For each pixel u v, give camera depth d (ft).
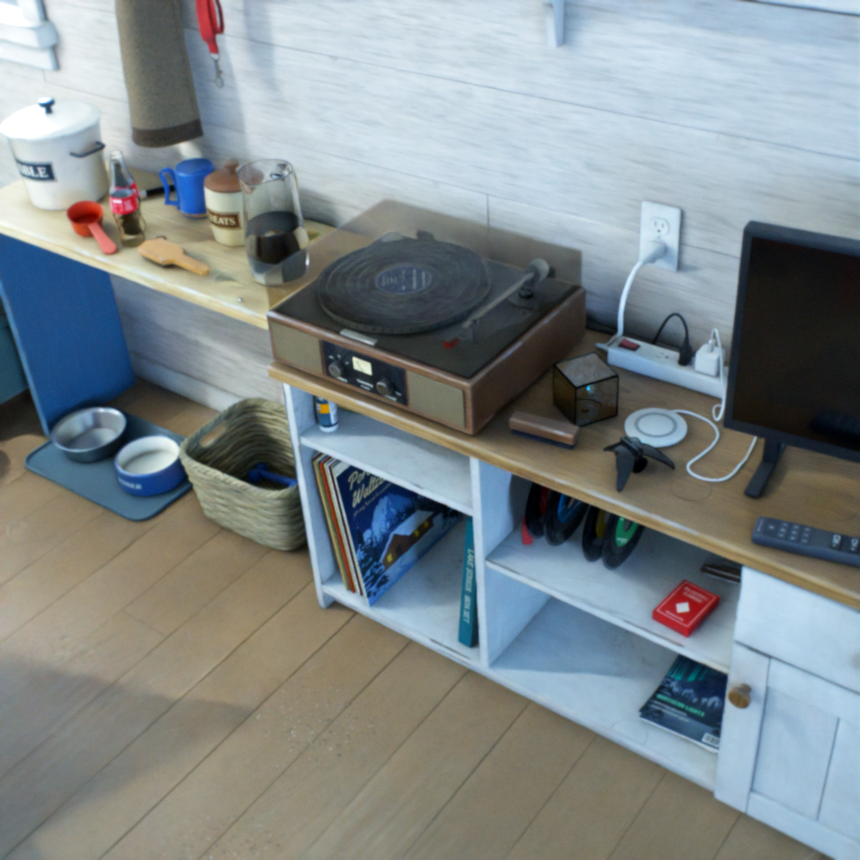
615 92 6.059
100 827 6.624
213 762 6.938
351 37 6.937
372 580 7.531
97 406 10.002
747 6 5.412
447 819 6.524
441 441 6.144
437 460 6.780
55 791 6.842
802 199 5.739
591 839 6.367
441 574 7.777
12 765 7.014
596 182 6.417
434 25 6.531
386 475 6.733
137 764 6.962
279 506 8.056
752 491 5.535
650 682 6.925
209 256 7.603
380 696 7.266
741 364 5.459
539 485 6.388
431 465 6.746
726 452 5.842
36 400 9.487
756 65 5.530
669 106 5.914
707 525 5.417
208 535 8.595
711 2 5.506
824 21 5.237
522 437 6.047
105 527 8.742
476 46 6.434
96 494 9.045
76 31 8.464
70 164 8.103
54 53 8.754
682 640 5.994
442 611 7.501
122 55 7.579
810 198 5.711
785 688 5.560
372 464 6.788
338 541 7.482
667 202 6.210
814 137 5.540
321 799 6.682
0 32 8.736
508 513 6.645
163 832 6.570
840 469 5.681
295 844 6.456
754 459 5.784
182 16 7.716
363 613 7.823
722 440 5.922
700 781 6.412
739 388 5.536
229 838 6.513
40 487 9.182
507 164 6.723
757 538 5.259
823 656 5.309
